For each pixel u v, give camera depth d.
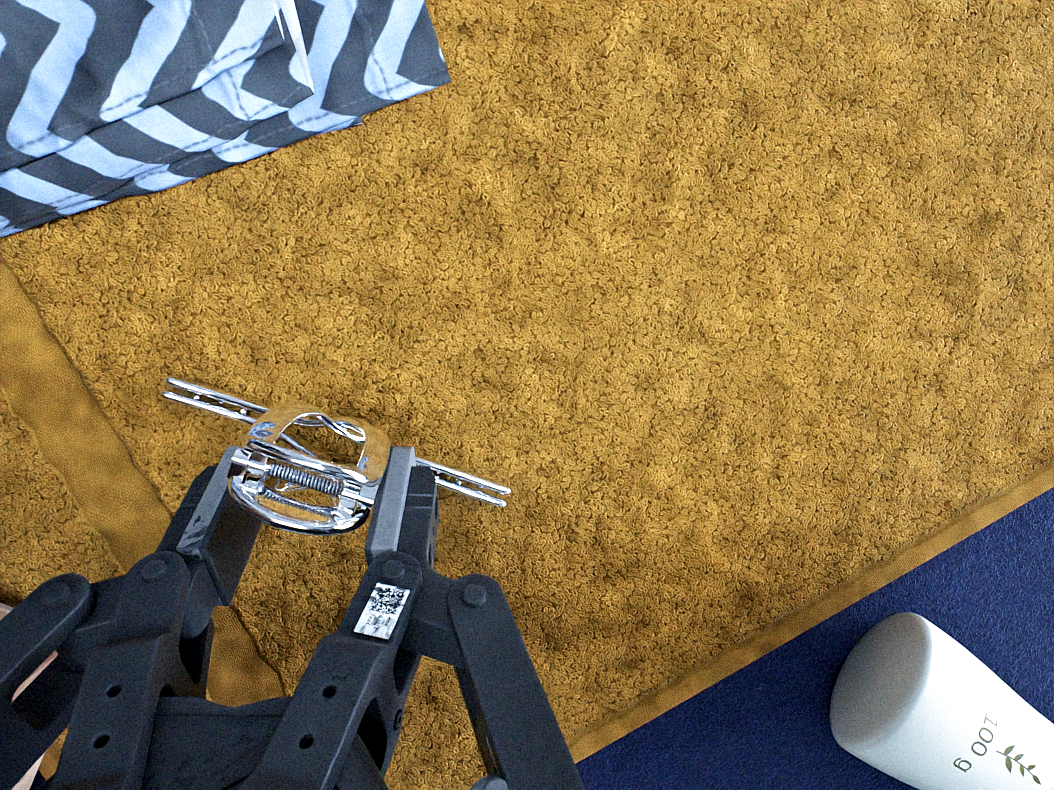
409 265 0.203
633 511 0.218
